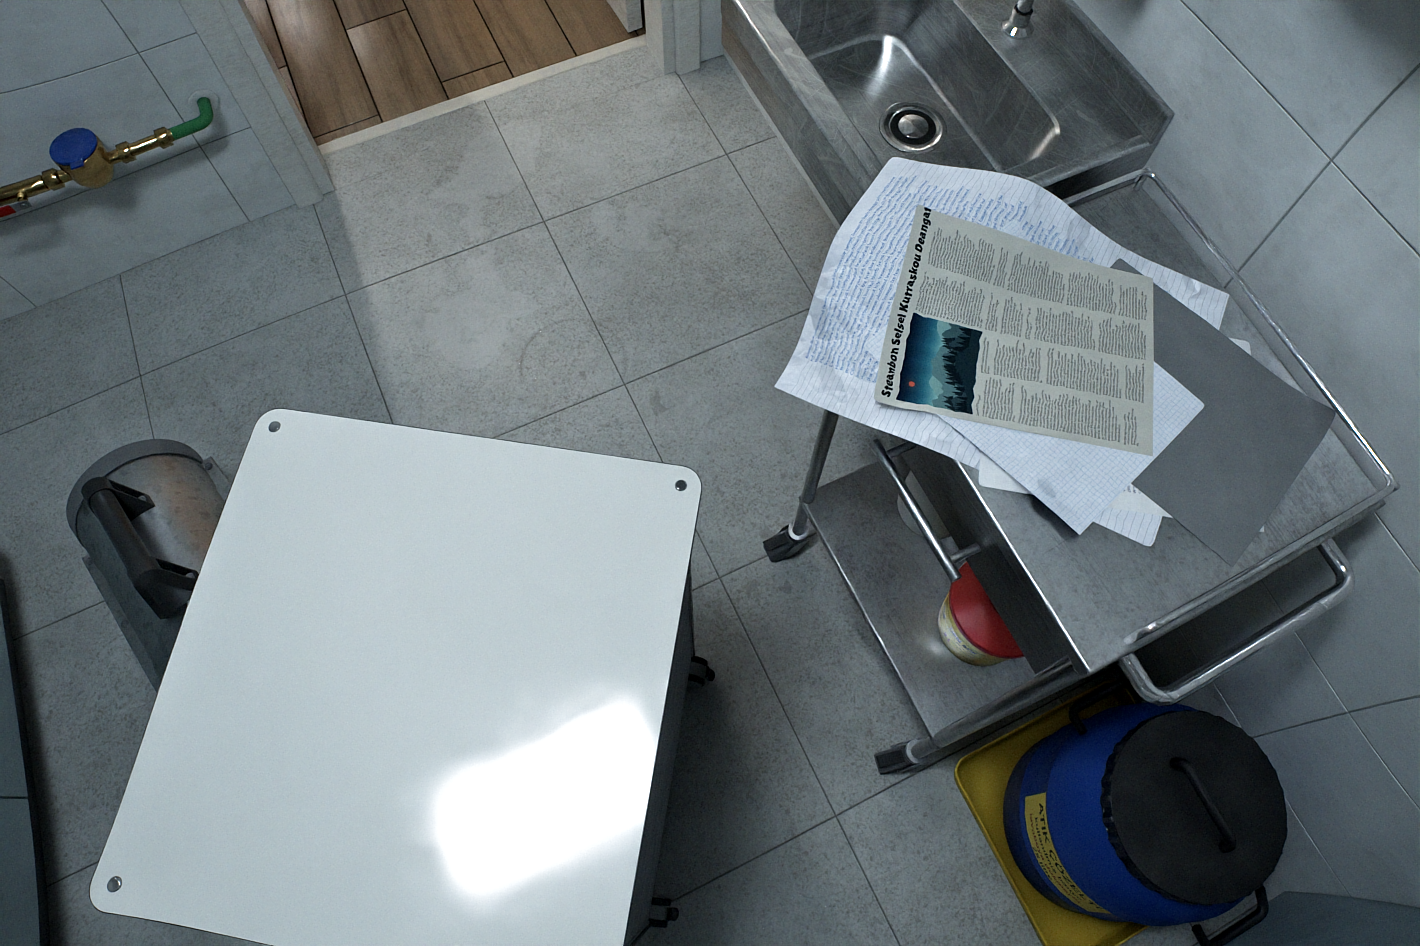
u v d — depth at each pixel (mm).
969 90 1210
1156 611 848
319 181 2053
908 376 941
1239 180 989
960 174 1017
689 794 1576
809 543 1761
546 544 841
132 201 1858
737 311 1973
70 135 1629
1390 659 1045
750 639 1686
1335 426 997
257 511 852
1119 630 840
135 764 758
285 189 2027
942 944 1484
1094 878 1228
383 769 761
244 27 1654
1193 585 858
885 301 964
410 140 2156
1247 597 1258
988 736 1620
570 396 1885
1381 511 979
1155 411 930
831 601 1715
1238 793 1188
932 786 1585
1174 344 963
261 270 2004
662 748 1151
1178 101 1024
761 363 1921
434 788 756
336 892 721
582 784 758
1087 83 1113
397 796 753
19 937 1350
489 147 2149
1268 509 889
